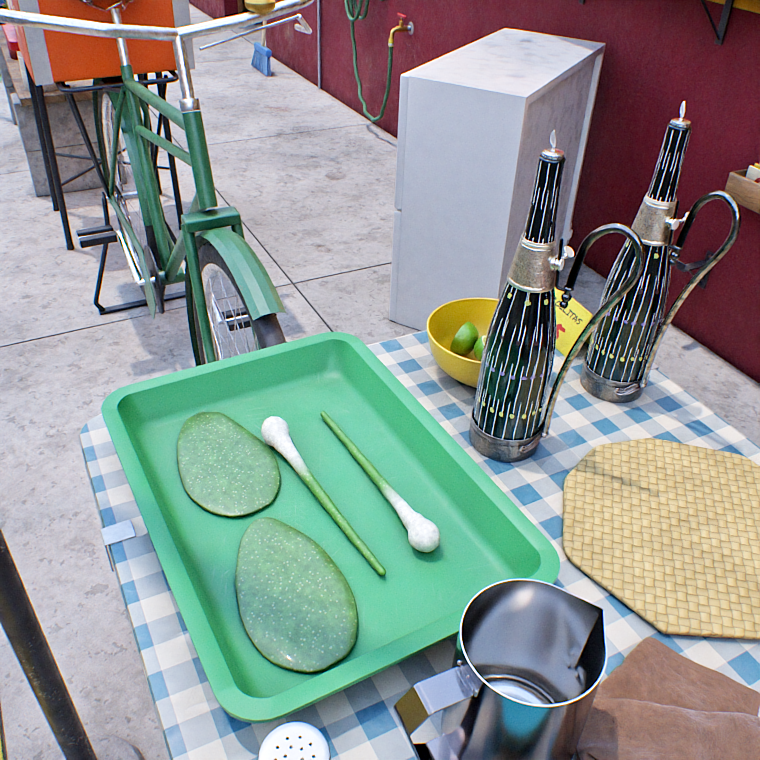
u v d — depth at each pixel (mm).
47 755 1237
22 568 1551
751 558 625
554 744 424
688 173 2226
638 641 566
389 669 541
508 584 466
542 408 704
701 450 739
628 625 578
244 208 3048
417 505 670
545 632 490
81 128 2006
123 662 1386
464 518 655
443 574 609
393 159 3559
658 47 2203
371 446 732
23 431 1900
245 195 3155
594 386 808
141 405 736
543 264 616
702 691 529
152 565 609
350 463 711
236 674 510
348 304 2461
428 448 698
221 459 698
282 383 802
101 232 1979
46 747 1248
